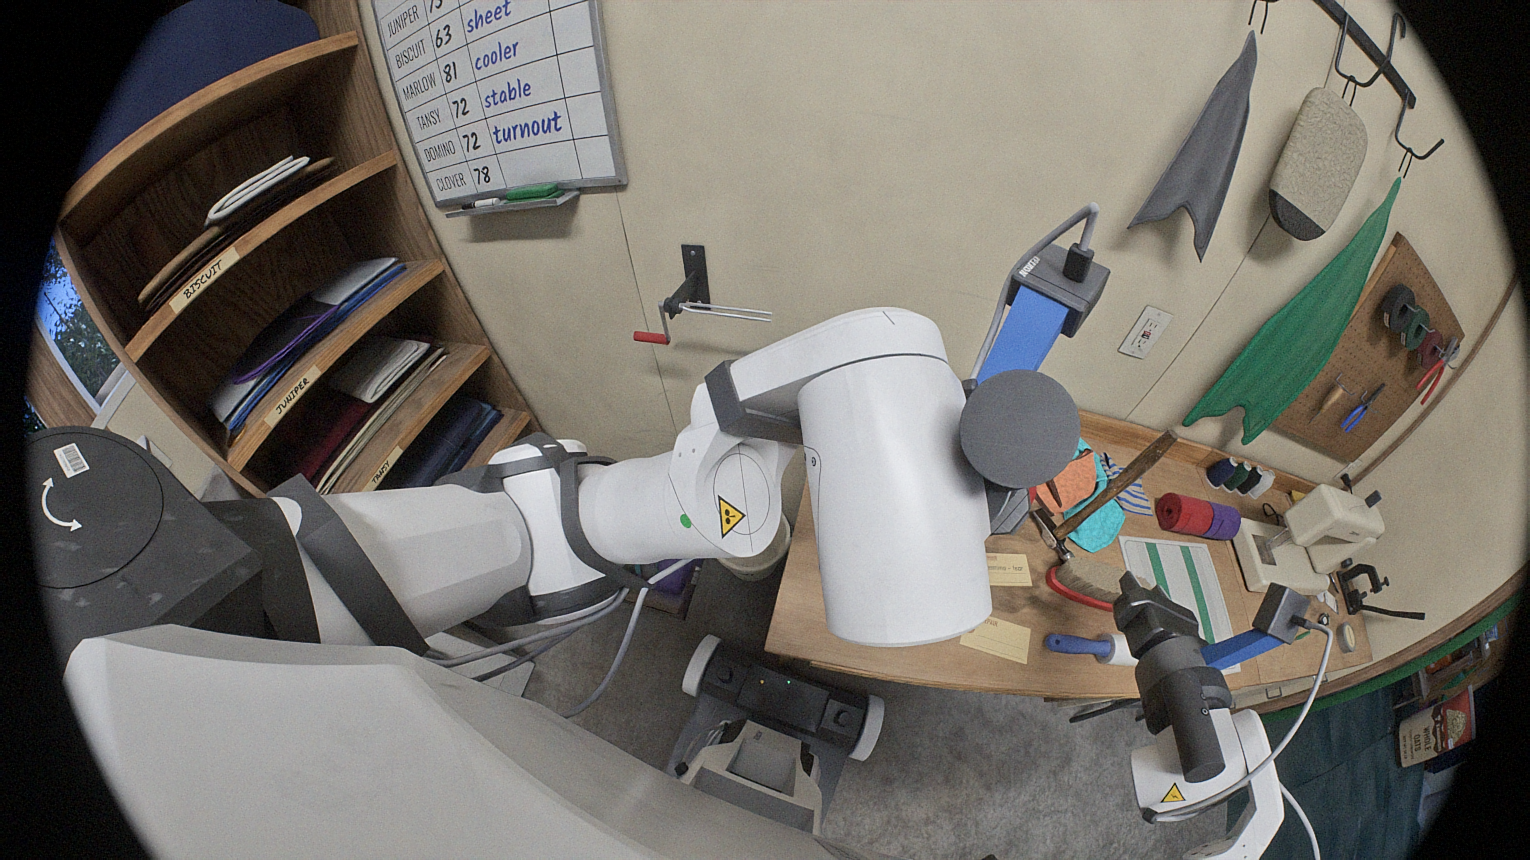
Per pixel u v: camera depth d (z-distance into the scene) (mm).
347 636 98
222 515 61
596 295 840
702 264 719
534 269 809
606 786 58
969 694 1103
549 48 409
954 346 736
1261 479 638
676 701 1093
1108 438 771
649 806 59
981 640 520
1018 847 755
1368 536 307
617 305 852
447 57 399
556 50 412
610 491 216
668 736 1020
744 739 491
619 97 487
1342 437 459
